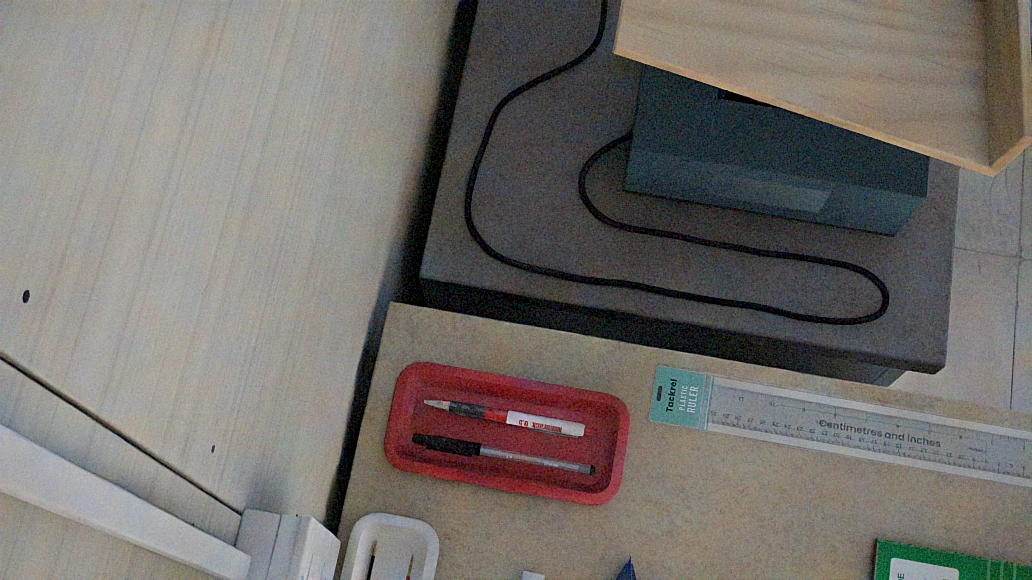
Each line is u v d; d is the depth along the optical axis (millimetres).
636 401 994
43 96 370
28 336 388
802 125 1043
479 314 1204
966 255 1821
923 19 996
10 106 351
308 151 710
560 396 981
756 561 954
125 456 494
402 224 1103
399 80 964
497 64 1181
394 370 1002
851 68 948
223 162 556
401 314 1017
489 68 1180
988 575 943
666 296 1107
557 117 1163
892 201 1041
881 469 977
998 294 1802
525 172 1145
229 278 596
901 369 1114
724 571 951
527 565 952
